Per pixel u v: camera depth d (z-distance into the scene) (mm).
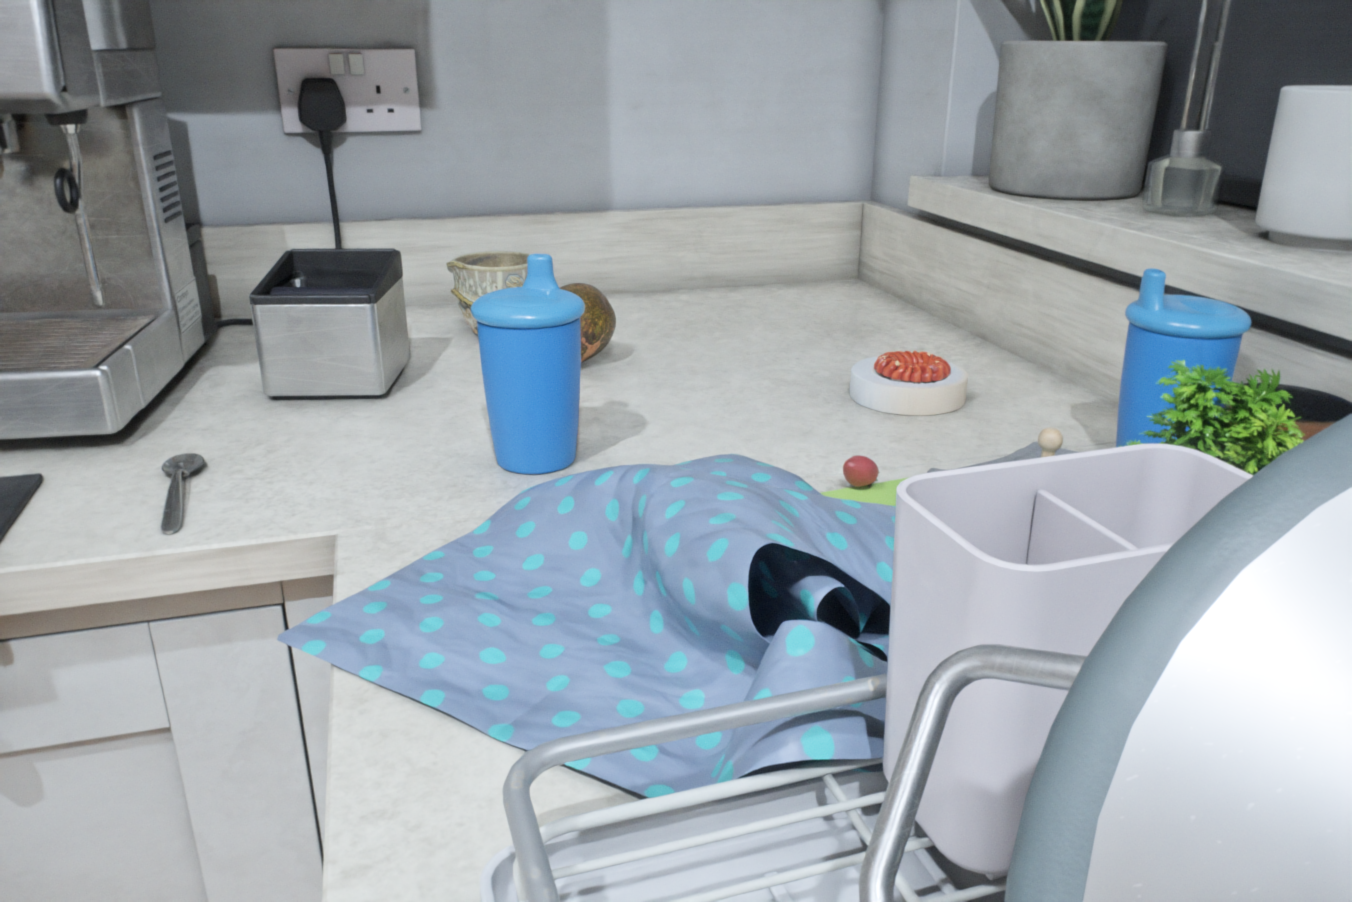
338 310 873
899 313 1207
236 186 1145
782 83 1276
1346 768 152
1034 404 908
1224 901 152
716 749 453
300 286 966
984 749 320
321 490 727
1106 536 336
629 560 576
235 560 655
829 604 576
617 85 1222
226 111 1117
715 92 1257
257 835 759
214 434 828
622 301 1254
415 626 544
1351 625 160
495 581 603
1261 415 472
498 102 1191
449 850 406
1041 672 247
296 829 766
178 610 682
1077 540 350
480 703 488
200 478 746
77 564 628
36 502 706
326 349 885
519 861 310
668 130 1257
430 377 970
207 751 724
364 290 908
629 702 486
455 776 447
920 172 1234
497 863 374
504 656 527
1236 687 163
